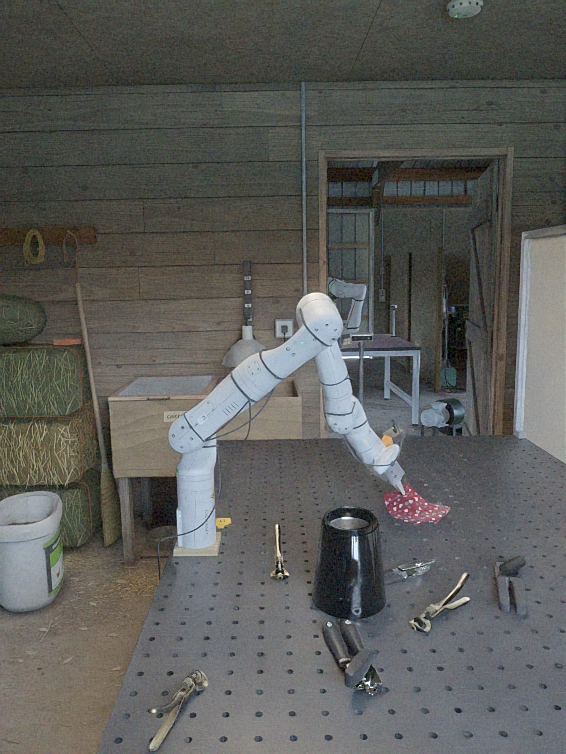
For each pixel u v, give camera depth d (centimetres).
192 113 326.7
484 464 215.5
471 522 165.0
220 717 93.2
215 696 97.9
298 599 127.2
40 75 304.0
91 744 185.2
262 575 137.8
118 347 346.5
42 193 332.5
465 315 956.9
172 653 109.5
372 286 1006.9
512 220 337.3
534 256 235.2
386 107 327.0
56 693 208.7
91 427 335.1
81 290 341.2
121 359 347.7
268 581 135.0
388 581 131.8
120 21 242.4
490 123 330.1
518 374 245.8
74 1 223.7
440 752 85.3
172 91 324.6
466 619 118.4
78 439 315.9
